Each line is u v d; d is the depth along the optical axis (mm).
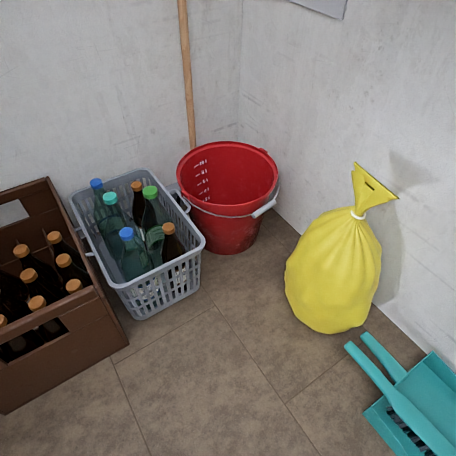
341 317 749
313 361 813
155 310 879
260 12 830
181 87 928
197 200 832
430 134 596
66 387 770
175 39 832
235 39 926
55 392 763
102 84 803
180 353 824
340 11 639
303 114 849
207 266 1002
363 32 624
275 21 800
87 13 694
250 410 740
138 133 945
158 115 944
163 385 774
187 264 808
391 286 835
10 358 686
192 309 906
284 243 1064
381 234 792
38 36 673
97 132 874
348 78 692
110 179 951
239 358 817
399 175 684
